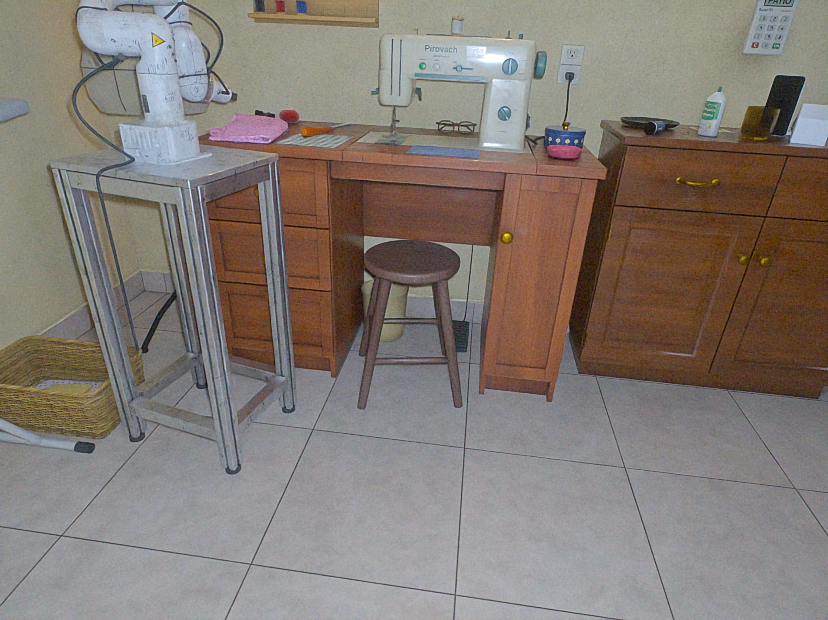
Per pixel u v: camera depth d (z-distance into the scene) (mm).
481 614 1040
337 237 1584
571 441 1512
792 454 1503
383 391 1689
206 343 1163
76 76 1779
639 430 1570
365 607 1043
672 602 1080
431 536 1200
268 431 1494
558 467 1415
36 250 1684
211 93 1390
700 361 1692
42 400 1373
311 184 1440
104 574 1082
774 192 1436
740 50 1587
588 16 1598
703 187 1449
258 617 1016
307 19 1646
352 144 1447
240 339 1700
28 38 1580
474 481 1357
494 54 1393
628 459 1455
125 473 1330
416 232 1926
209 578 1084
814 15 1524
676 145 1402
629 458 1459
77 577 1073
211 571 1098
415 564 1134
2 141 1527
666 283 1589
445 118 1787
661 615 1054
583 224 1383
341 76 1769
